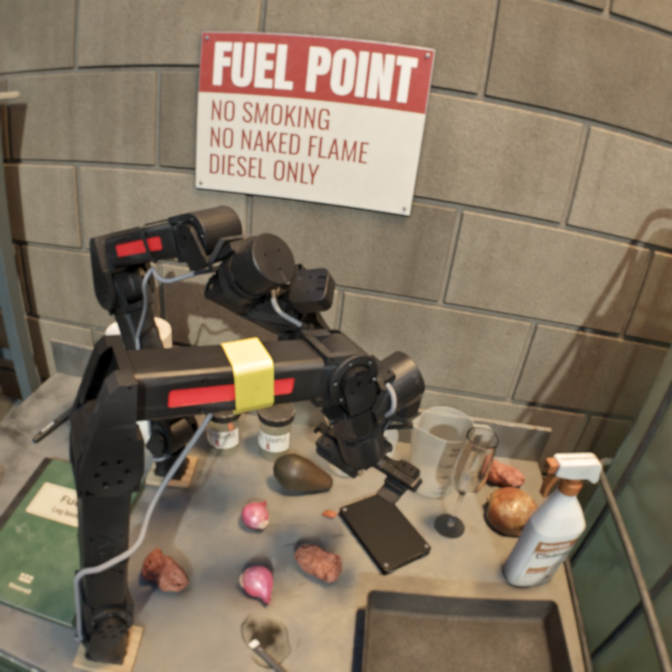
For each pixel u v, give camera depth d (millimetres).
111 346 390
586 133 759
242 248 530
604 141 755
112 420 353
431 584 708
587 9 660
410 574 723
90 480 365
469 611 646
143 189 924
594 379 967
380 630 624
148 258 632
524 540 680
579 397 992
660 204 783
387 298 960
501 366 987
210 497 823
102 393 355
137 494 791
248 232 941
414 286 937
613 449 1043
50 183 942
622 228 818
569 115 751
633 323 896
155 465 839
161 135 868
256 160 862
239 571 695
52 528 678
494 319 942
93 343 1125
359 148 827
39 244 1023
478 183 829
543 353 958
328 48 754
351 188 862
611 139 751
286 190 881
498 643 609
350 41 744
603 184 789
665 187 768
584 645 744
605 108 729
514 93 748
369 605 643
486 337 962
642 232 814
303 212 902
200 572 682
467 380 1014
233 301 557
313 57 765
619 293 875
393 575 719
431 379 1025
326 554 706
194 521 770
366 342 1008
